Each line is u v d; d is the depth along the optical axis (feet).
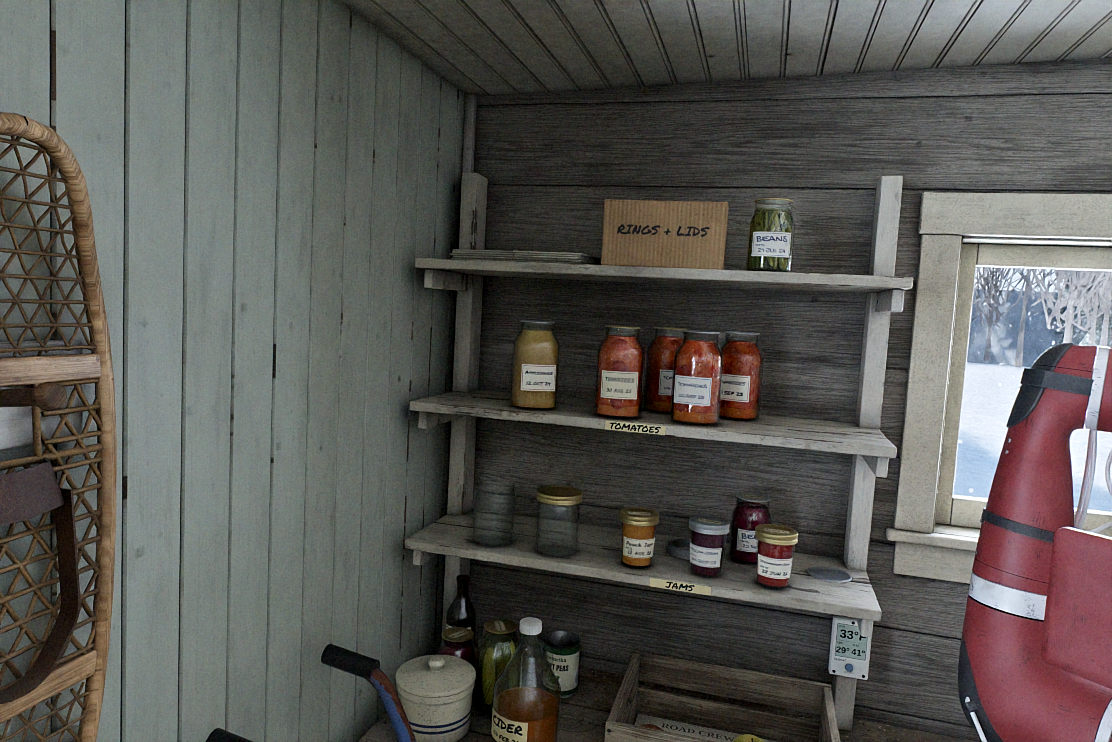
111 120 2.631
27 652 2.478
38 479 2.261
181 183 2.964
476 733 4.643
